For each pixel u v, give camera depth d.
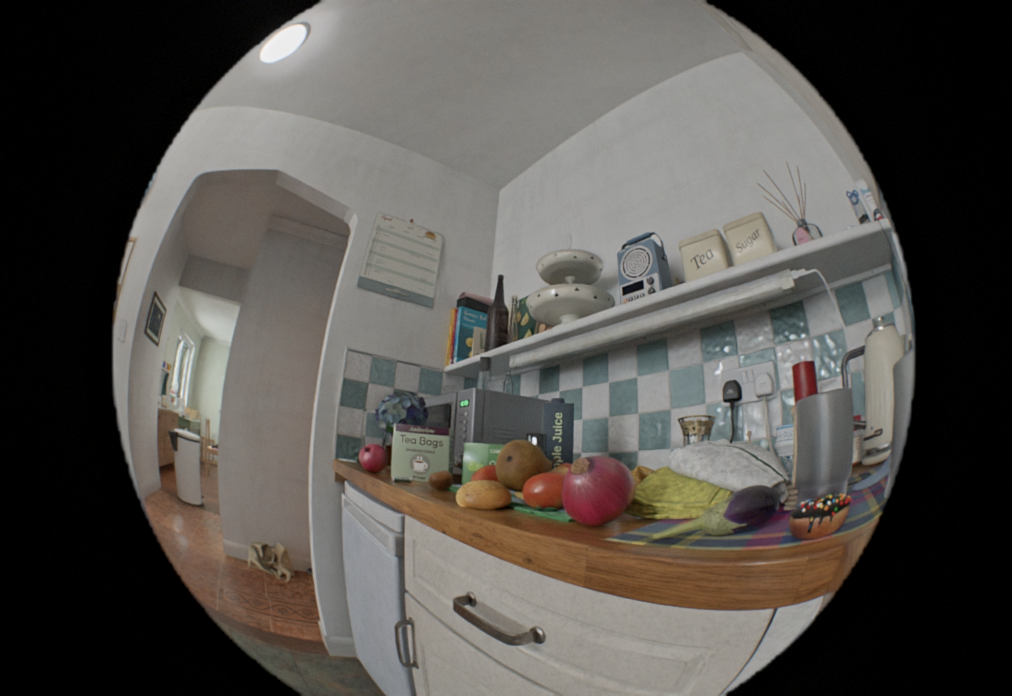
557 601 0.270
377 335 1.301
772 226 0.664
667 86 0.989
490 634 0.276
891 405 0.223
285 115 1.090
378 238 1.360
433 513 0.445
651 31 0.743
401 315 1.381
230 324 4.146
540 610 0.288
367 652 0.703
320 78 0.953
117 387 0.414
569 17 0.762
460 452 0.941
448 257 1.578
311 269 2.149
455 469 0.944
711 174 0.832
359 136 1.363
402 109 1.264
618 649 0.200
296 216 1.981
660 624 0.185
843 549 0.080
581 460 0.332
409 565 0.522
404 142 1.483
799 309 0.588
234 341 1.711
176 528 1.045
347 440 1.138
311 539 0.984
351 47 0.825
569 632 0.247
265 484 1.669
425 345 1.425
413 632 0.474
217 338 4.914
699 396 0.780
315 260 2.176
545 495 0.416
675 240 0.924
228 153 0.892
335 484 1.075
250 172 1.008
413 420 0.887
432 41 0.892
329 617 0.872
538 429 1.056
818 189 0.524
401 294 1.391
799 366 0.446
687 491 0.332
